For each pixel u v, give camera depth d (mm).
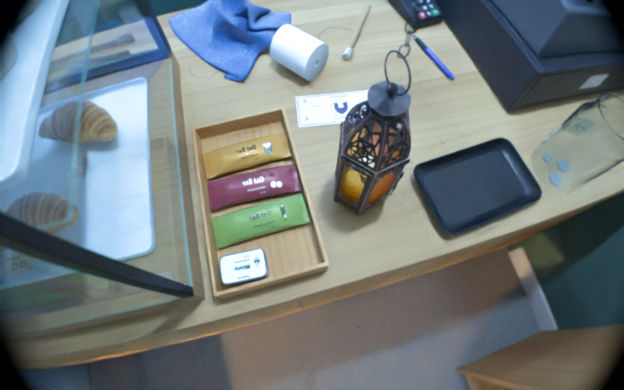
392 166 326
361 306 1249
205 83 545
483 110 524
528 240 1202
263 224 414
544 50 426
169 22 610
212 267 380
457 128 508
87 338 372
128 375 1127
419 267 809
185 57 573
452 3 573
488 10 488
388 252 423
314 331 1210
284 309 845
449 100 532
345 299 1260
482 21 511
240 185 436
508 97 504
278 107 523
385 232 435
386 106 269
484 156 482
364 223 440
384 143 292
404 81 548
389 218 443
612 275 830
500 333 1199
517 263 1282
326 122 510
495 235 433
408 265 417
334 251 423
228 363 1158
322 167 476
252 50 563
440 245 427
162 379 1127
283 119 488
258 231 411
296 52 496
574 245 973
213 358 1165
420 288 1278
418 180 458
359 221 441
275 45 511
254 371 1148
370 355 1174
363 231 435
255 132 495
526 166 460
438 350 1178
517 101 491
